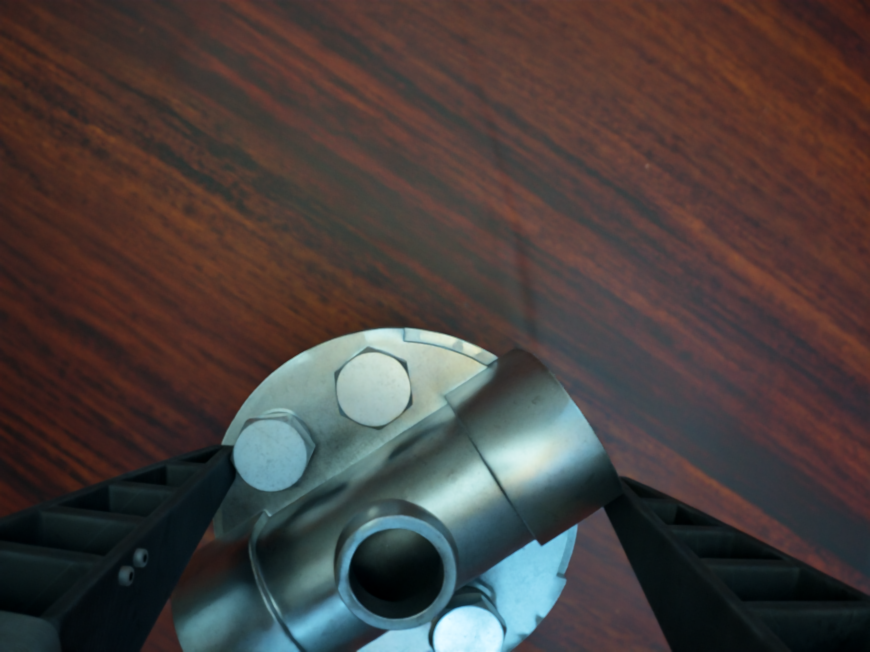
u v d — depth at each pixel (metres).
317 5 0.224
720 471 0.237
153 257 0.227
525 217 0.230
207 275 0.228
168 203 0.226
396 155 0.227
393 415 0.143
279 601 0.127
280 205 0.227
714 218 0.232
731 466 0.237
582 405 0.234
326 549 0.129
